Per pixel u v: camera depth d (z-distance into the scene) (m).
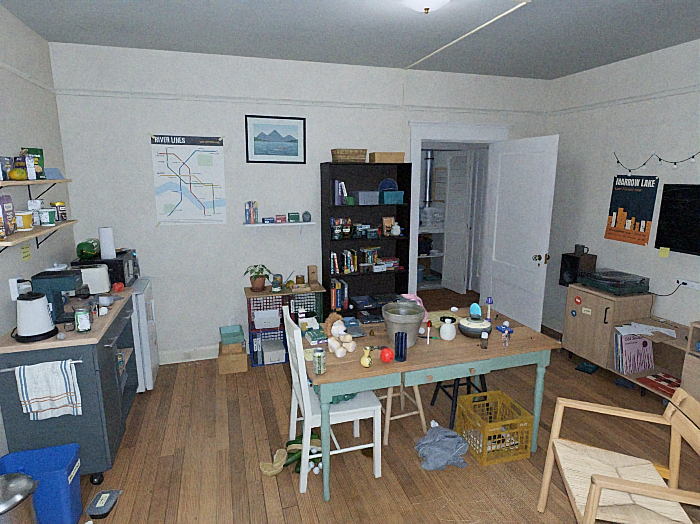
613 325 3.407
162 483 2.348
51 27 2.837
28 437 2.136
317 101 3.787
